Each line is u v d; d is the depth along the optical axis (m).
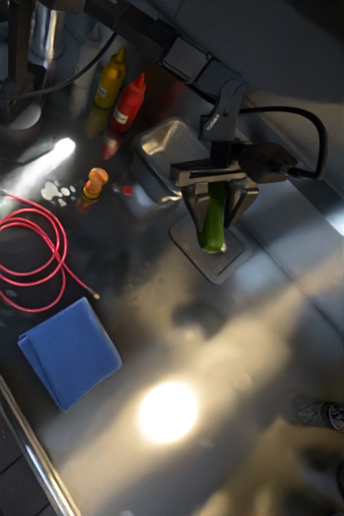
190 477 0.607
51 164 0.830
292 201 0.692
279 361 0.712
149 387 0.658
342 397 0.700
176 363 0.683
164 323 0.712
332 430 0.672
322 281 0.728
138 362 0.673
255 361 0.706
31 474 1.304
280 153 0.382
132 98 0.786
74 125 0.888
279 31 0.578
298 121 0.627
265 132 0.657
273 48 0.599
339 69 0.534
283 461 0.638
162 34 0.432
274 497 0.612
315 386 0.702
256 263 0.798
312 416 0.677
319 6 0.515
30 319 0.678
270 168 0.364
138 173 0.811
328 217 0.618
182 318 0.721
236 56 0.663
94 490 0.580
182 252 0.783
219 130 0.439
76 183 0.818
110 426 0.622
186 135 0.786
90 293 0.707
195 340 0.706
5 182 0.793
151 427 0.631
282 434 0.656
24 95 0.654
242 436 0.645
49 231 0.759
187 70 0.410
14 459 1.315
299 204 0.682
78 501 0.571
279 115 0.651
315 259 0.715
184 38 0.400
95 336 0.654
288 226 0.730
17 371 0.638
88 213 0.790
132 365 0.670
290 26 0.560
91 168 0.841
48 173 0.819
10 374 0.634
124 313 0.709
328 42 0.528
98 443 0.609
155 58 0.445
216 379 0.681
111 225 0.786
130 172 0.848
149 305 0.723
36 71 0.873
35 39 0.947
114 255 0.757
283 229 0.745
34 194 0.791
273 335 0.733
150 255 0.769
